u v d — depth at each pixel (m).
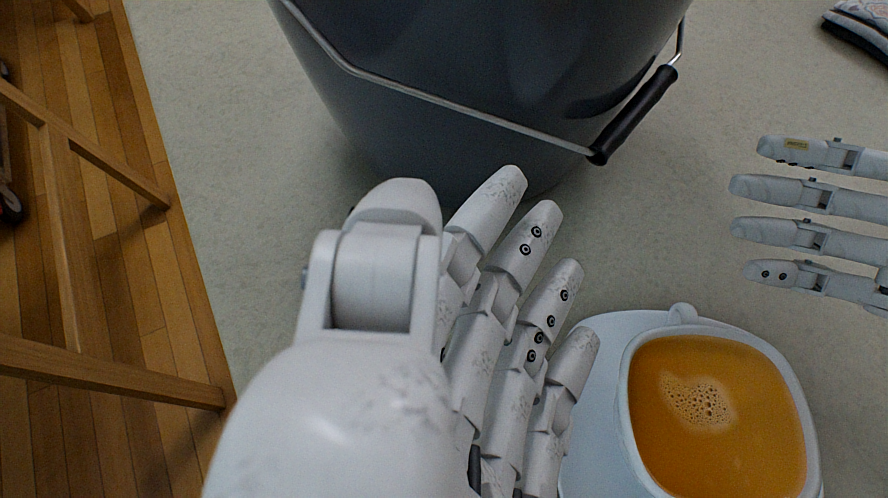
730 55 0.480
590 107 0.281
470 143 0.287
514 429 0.135
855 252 0.248
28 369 0.657
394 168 0.345
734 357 0.276
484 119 0.248
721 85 0.461
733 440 0.256
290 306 0.360
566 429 0.159
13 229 1.269
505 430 0.133
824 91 0.456
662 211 0.395
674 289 0.362
